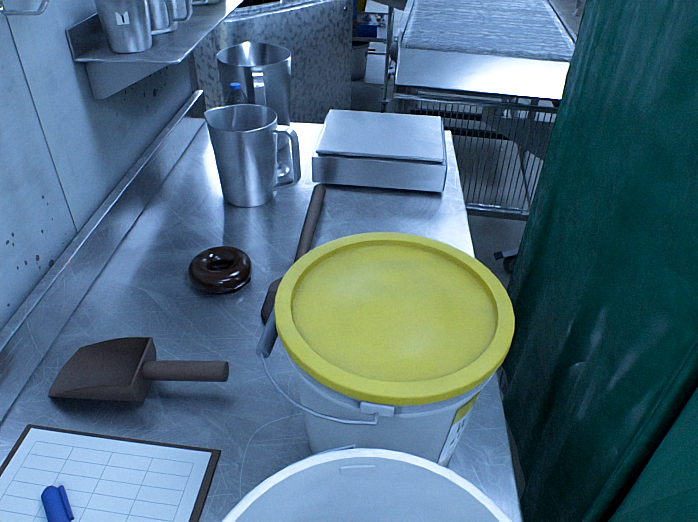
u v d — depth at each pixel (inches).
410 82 65.27
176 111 44.01
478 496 13.10
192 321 28.36
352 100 141.90
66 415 23.43
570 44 68.36
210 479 21.13
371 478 14.47
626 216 31.57
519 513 20.35
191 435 22.85
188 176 40.70
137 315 28.62
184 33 32.32
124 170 35.51
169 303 29.43
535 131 68.11
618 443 30.02
